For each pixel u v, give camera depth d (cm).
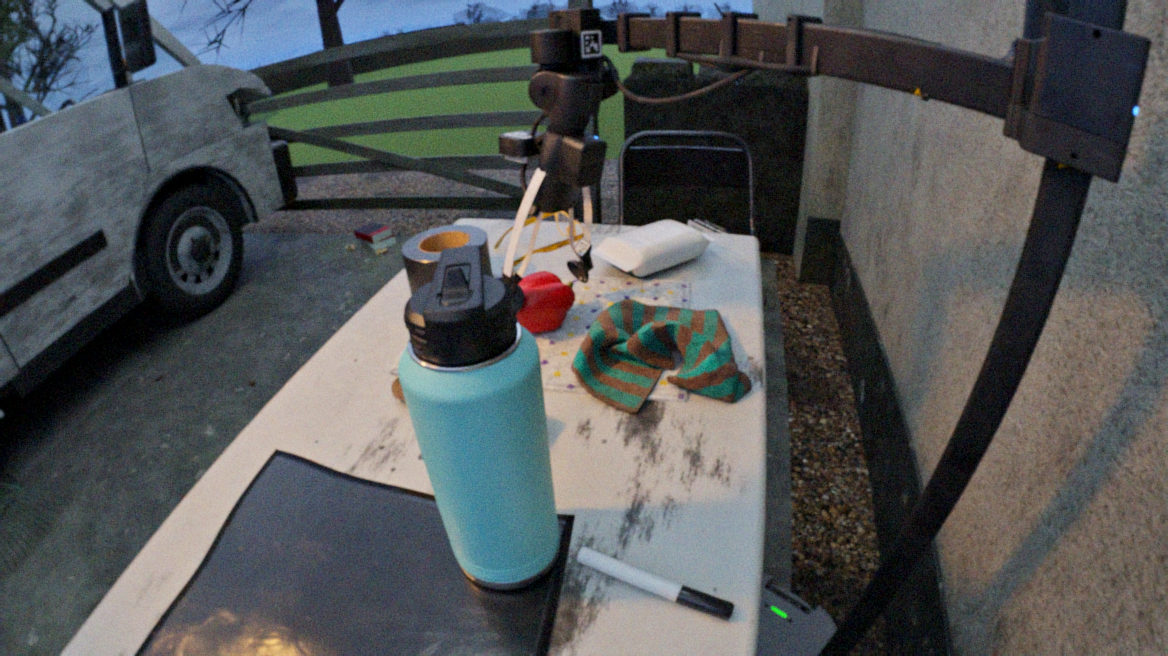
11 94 196.5
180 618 35.3
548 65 53.7
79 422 163.7
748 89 219.6
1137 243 39.1
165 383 187.4
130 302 183.2
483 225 106.7
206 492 48.9
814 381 175.4
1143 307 38.1
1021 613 51.7
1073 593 42.0
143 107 171.5
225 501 48.0
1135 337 39.3
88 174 151.3
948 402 93.8
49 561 105.6
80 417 166.5
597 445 55.3
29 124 119.5
